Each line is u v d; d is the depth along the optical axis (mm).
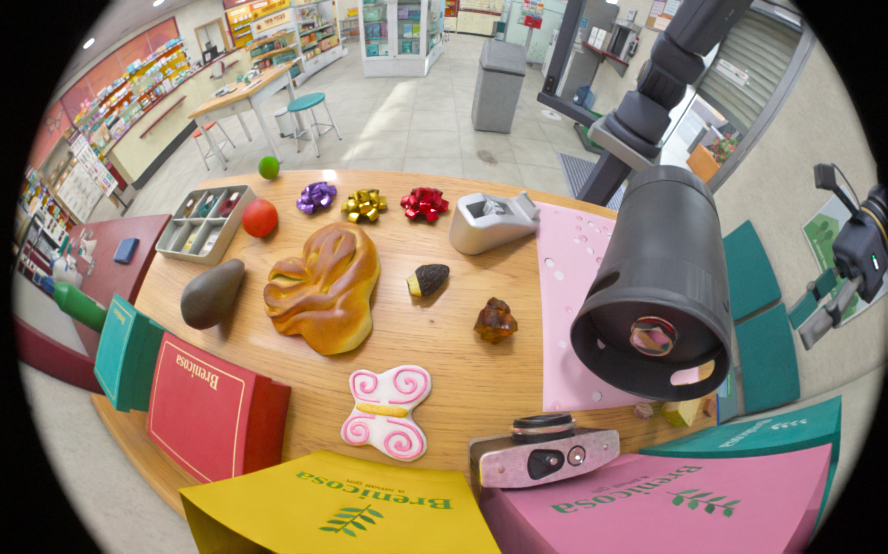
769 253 572
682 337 167
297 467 126
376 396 216
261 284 266
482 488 185
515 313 278
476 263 305
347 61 3284
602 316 237
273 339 238
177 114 1748
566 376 248
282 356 231
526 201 312
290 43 2127
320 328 213
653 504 70
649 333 178
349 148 1799
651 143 329
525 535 87
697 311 114
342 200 338
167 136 1735
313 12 2321
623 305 203
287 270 229
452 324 267
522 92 2720
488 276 298
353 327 225
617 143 350
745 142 612
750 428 111
